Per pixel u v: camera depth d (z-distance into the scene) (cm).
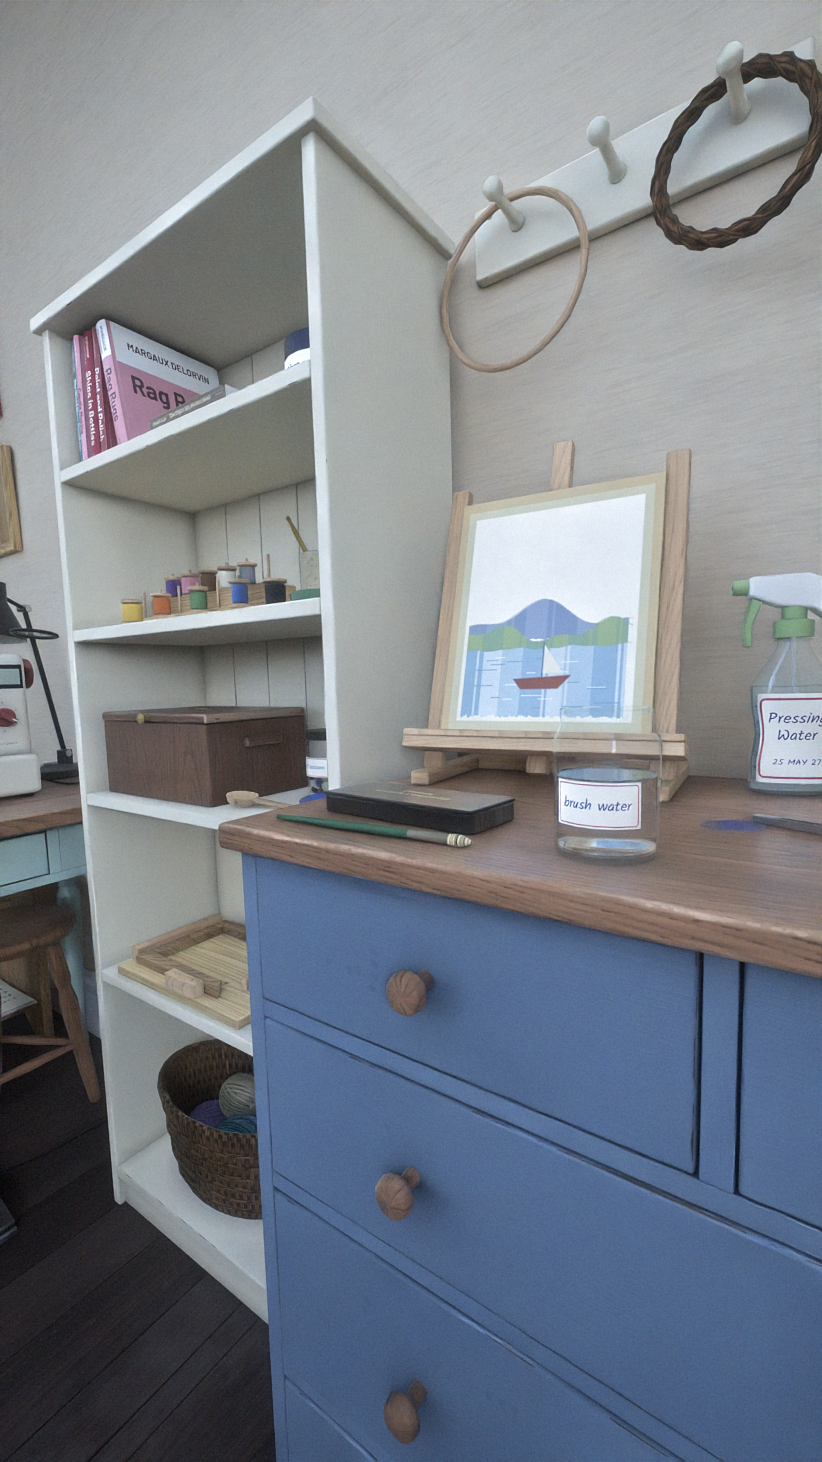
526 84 79.9
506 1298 43.6
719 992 33.5
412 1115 47.1
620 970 36.4
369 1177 50.5
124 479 101.1
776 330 67.0
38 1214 114.0
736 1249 34.1
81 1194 118.2
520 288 83.0
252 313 97.0
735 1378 34.9
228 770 94.3
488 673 72.4
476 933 42.1
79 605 105.5
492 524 75.8
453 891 41.1
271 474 100.7
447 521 88.4
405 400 79.5
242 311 96.5
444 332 84.7
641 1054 36.2
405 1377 50.4
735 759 73.5
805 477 66.8
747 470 69.9
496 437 87.2
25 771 121.7
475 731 68.8
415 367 81.0
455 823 49.2
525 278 82.5
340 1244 53.4
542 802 60.5
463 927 42.7
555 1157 40.2
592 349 78.4
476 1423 46.4
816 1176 31.5
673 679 62.9
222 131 112.4
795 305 65.8
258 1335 91.8
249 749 97.4
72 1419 81.9
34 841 108.5
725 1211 34.5
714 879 37.0
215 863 129.9
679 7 69.3
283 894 53.3
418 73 88.6
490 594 74.1
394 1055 47.9
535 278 81.7
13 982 178.1
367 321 73.0
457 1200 45.4
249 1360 88.5
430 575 85.5
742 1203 33.9
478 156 84.6
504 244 81.8
